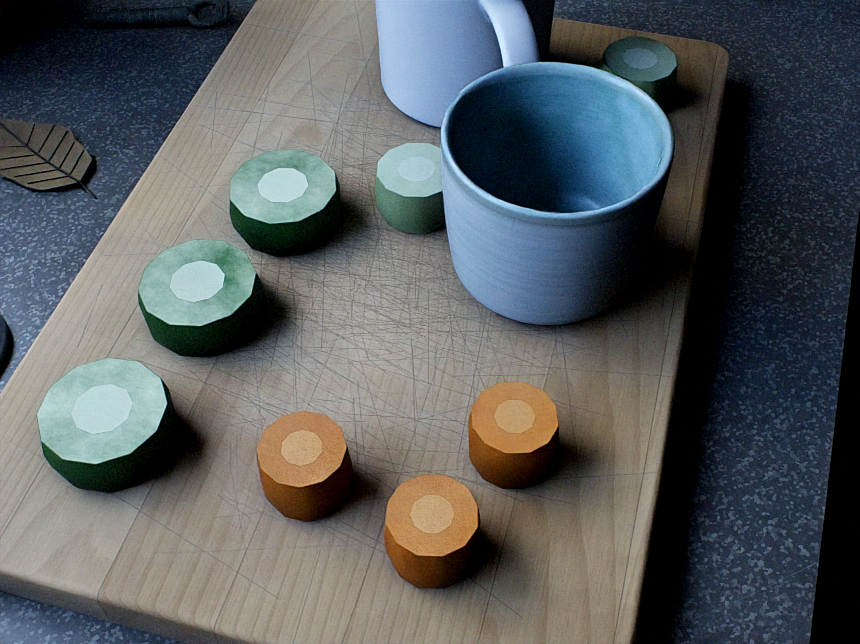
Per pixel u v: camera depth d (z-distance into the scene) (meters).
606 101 0.414
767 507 0.394
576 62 0.528
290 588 0.352
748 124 0.531
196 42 0.578
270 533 0.365
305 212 0.435
